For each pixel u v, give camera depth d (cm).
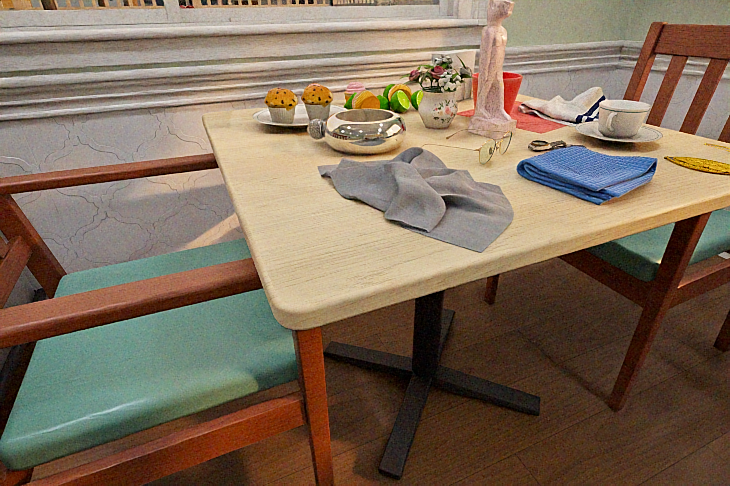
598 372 126.0
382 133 72.7
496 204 55.1
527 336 140.0
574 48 189.6
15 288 126.0
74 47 119.0
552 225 50.4
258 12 146.6
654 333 100.2
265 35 137.3
